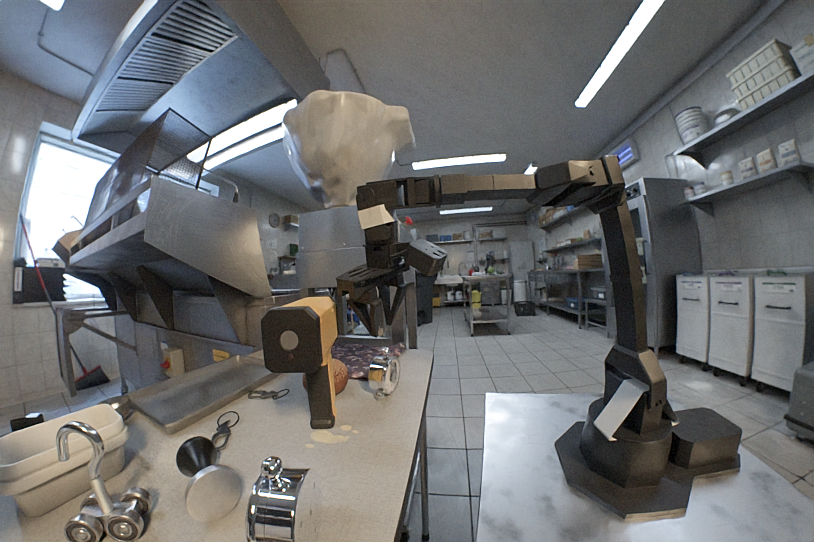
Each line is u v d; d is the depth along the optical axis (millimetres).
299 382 419
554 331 2920
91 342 1144
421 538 543
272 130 1578
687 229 1360
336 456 220
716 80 835
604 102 1770
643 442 169
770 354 515
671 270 1395
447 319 4638
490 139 2751
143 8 462
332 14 1097
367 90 1872
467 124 2450
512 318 4153
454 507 662
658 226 1444
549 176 236
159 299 757
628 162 2102
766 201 681
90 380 1026
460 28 1250
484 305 6118
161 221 362
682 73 1098
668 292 1394
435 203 288
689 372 1064
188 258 430
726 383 771
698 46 805
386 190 290
